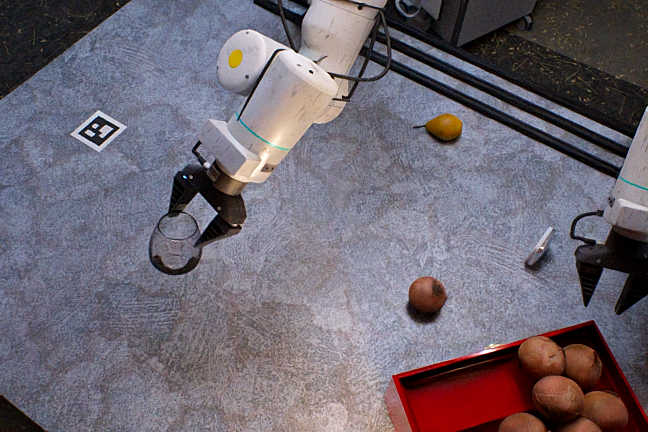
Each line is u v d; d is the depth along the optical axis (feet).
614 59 8.759
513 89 5.084
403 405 3.258
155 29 5.406
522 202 4.545
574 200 4.556
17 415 6.292
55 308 4.119
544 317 4.103
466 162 4.720
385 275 4.249
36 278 4.226
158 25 5.431
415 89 5.079
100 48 5.291
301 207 4.515
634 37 8.975
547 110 4.891
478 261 4.305
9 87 8.452
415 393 3.447
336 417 3.777
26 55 8.747
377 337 4.029
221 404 3.812
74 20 9.096
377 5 3.173
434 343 4.011
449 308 4.131
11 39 8.900
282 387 3.866
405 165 4.704
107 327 4.055
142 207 4.509
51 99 5.009
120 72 5.157
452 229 4.430
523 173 4.672
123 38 5.351
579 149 4.704
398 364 3.941
